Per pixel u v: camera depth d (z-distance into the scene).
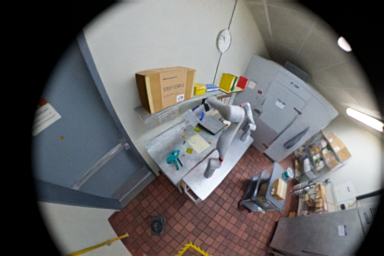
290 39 0.493
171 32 0.307
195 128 1.359
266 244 1.260
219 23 0.398
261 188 1.415
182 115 1.218
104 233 0.588
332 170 1.165
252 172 2.257
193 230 1.311
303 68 1.056
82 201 0.421
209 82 1.113
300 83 0.973
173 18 0.222
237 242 1.277
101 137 0.546
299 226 0.909
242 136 1.340
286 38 0.523
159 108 0.588
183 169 0.997
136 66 0.360
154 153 1.015
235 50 0.861
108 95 0.338
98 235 0.480
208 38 0.511
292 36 0.414
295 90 1.129
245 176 2.149
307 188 1.683
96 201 0.636
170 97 0.596
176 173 0.954
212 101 0.599
